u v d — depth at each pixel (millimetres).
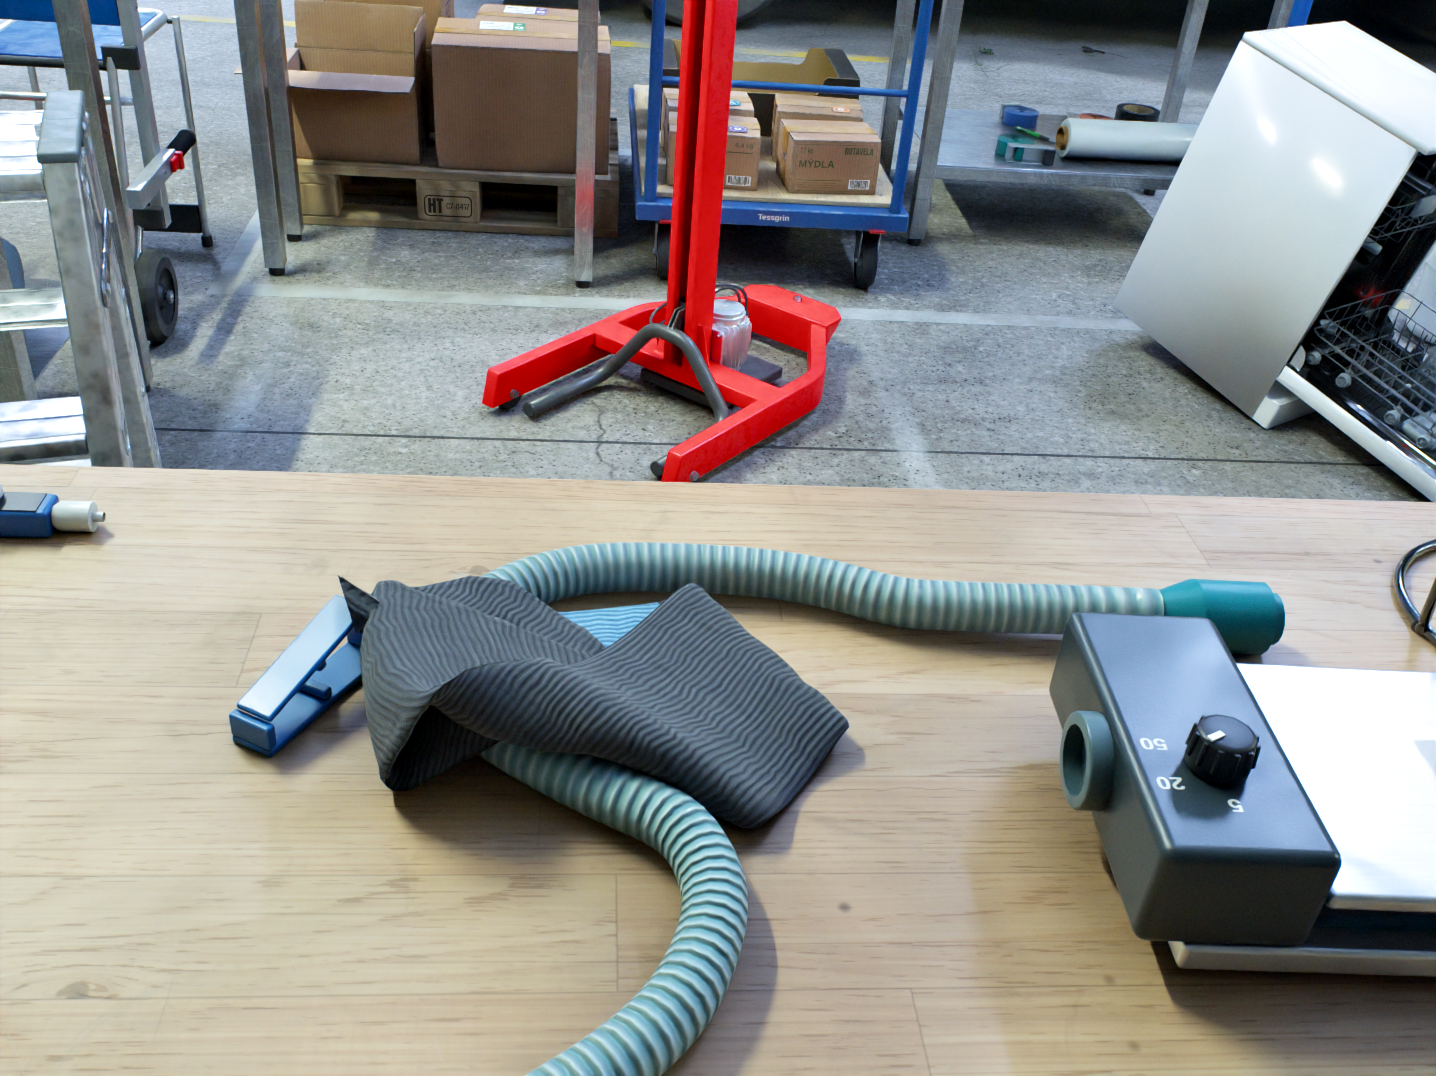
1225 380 2676
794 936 382
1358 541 588
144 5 4759
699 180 2276
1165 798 368
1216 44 5568
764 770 424
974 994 370
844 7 5621
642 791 400
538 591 491
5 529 511
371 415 2415
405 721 393
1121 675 413
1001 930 390
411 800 415
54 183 1196
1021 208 3639
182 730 433
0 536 513
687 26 2164
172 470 563
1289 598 547
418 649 429
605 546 507
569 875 395
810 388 2475
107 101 2433
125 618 479
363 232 3138
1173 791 371
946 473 2397
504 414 2455
